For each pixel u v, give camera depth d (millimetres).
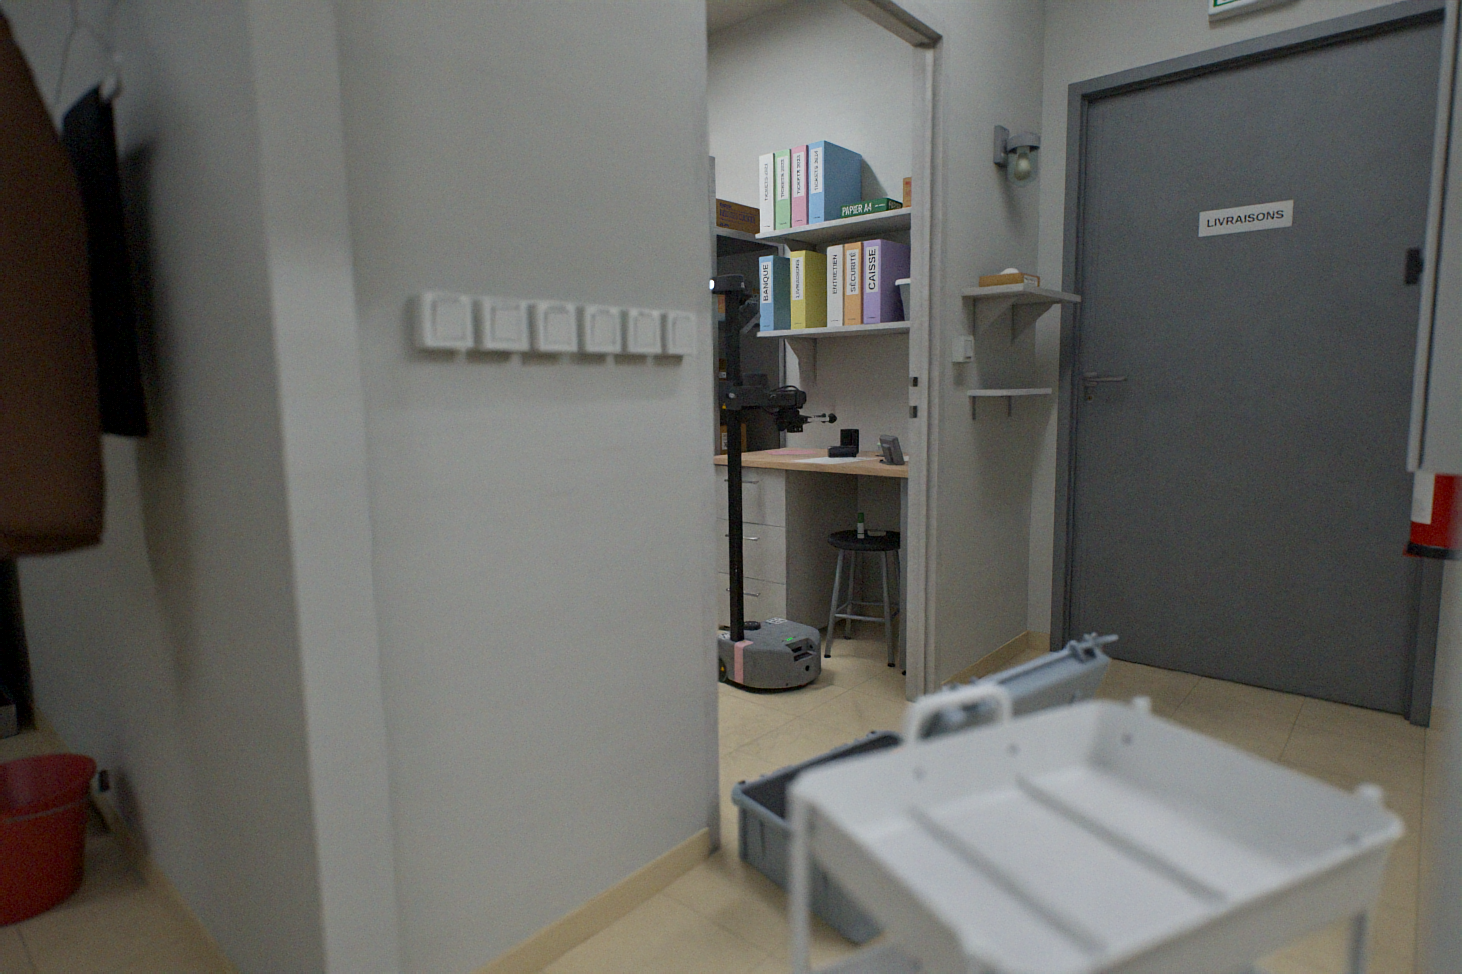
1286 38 2466
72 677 2112
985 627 2882
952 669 2700
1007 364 2873
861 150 3460
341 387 1059
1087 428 3014
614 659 1559
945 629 2639
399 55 1168
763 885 1700
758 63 3768
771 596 3264
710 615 1761
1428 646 2389
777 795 1768
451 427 1268
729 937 1542
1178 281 2769
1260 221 2597
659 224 1571
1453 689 325
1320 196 2492
